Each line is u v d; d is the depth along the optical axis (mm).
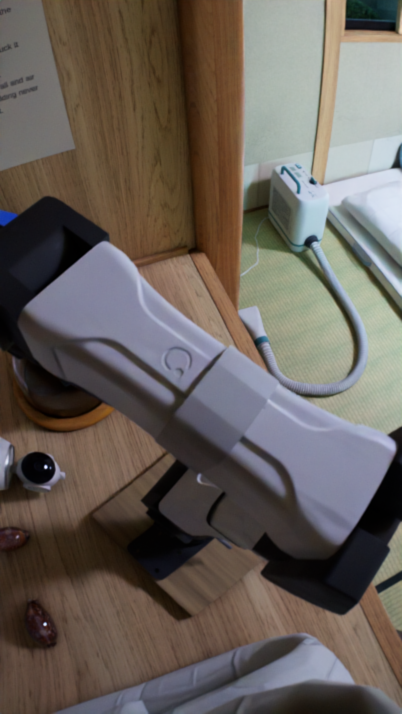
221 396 175
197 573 467
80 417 641
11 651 397
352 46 1610
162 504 393
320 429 171
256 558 474
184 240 866
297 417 176
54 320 193
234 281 971
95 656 395
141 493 554
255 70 1595
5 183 649
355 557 133
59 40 518
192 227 847
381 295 1720
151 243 843
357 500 151
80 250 230
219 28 550
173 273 847
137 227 804
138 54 570
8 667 385
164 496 419
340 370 1510
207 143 691
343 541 141
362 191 2072
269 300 1762
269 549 216
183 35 556
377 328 1612
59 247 223
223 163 730
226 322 757
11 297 198
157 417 179
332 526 145
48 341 192
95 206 740
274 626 408
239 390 177
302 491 155
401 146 2112
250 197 2084
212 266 911
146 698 328
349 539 140
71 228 225
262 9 1401
